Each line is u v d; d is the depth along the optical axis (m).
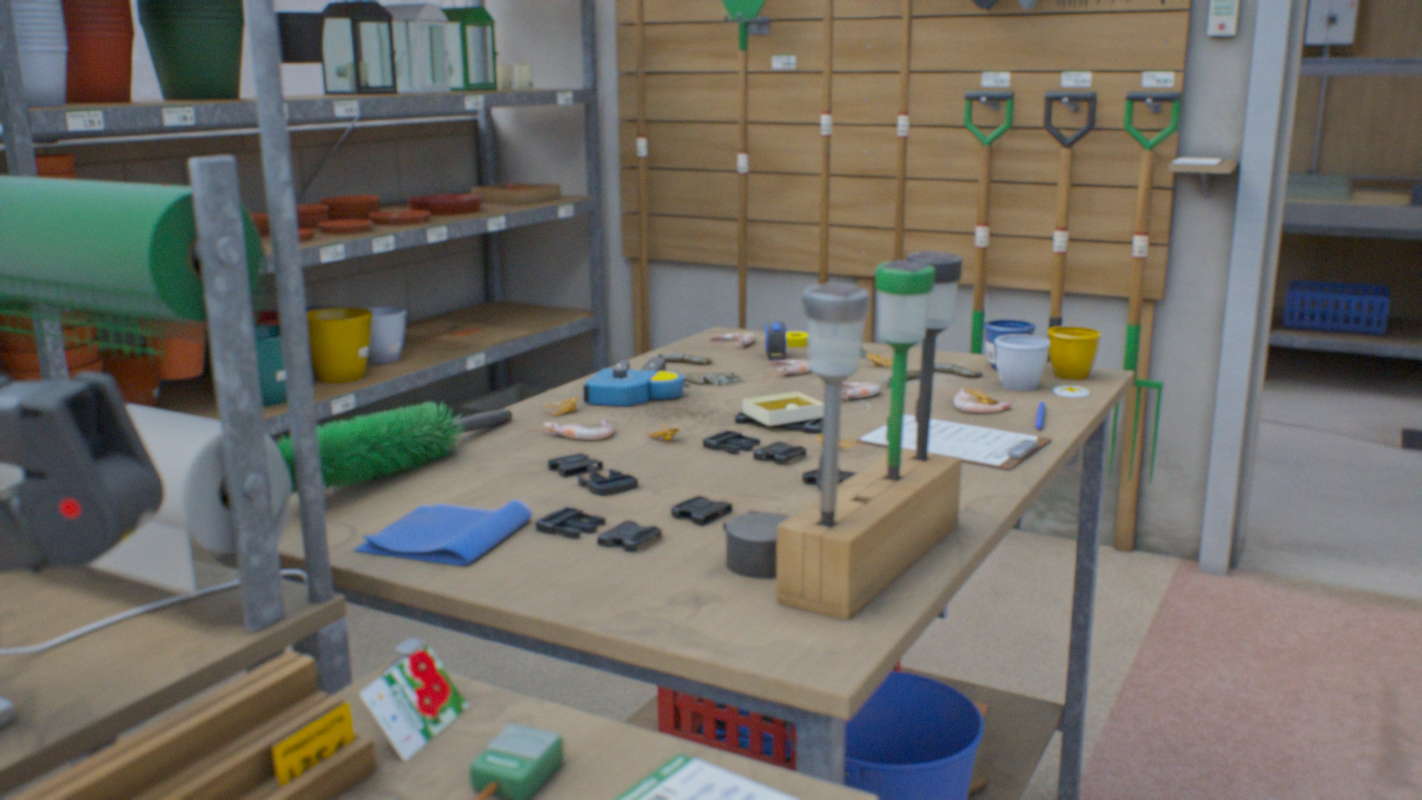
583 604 1.232
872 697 1.928
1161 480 3.463
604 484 1.555
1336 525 3.730
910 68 3.483
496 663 2.909
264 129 1.094
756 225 3.837
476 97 3.458
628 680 2.824
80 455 0.856
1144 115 3.213
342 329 3.196
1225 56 3.129
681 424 1.845
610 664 1.213
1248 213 3.121
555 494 1.548
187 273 1.070
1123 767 2.462
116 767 0.879
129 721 1.029
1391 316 5.666
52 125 2.380
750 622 1.190
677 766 1.035
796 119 3.688
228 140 3.330
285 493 1.209
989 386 2.047
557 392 2.030
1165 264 3.277
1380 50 5.511
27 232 1.113
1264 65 3.024
